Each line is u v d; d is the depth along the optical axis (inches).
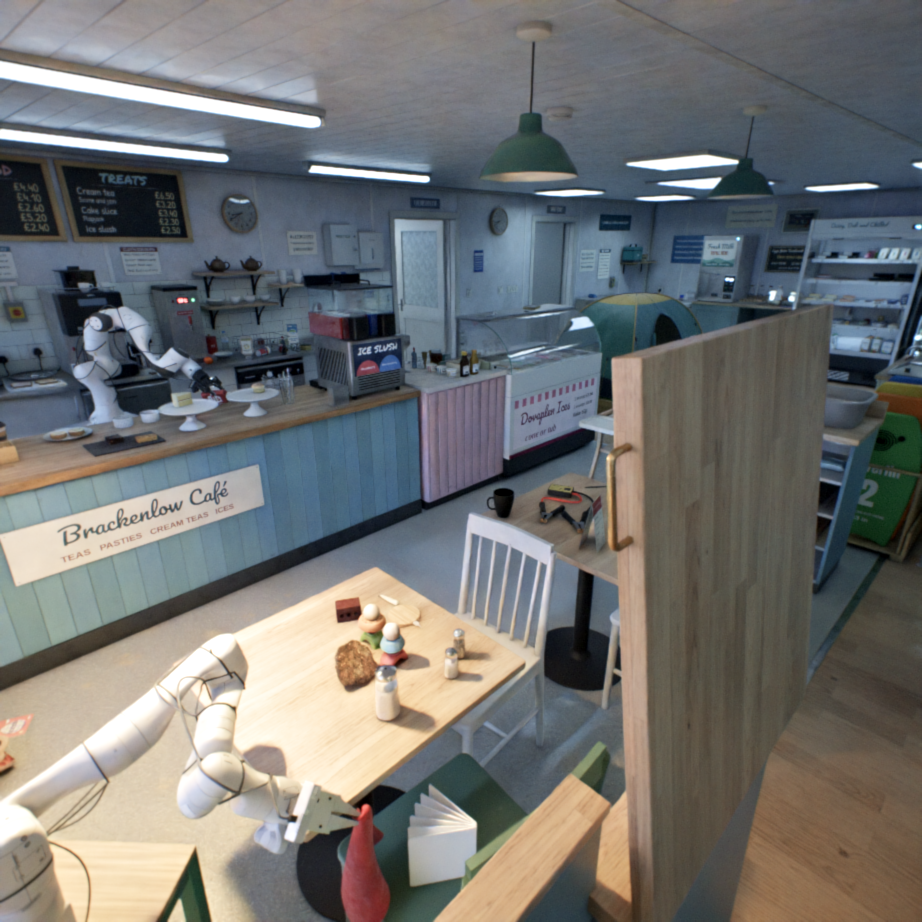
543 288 345.39
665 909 32.33
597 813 31.82
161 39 64.29
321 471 134.83
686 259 370.32
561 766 85.22
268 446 123.46
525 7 54.35
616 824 38.76
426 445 155.41
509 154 60.12
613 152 148.17
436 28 59.66
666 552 27.07
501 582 129.82
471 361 161.73
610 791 81.54
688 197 309.60
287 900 68.69
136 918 45.34
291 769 50.93
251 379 185.63
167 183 176.23
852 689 100.16
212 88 85.29
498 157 60.94
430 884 52.90
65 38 64.99
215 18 57.76
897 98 94.65
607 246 349.43
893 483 136.29
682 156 148.91
